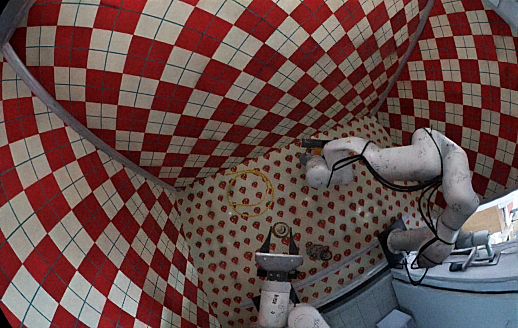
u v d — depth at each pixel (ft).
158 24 0.707
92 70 0.663
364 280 1.837
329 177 1.609
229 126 1.916
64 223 0.546
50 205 0.466
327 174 1.595
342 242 2.208
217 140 2.046
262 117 2.012
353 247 2.157
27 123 0.313
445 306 1.443
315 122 2.601
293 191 2.588
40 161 0.440
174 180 2.413
